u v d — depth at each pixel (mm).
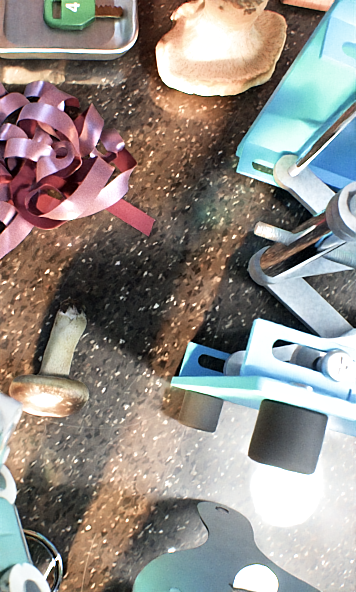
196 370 270
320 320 276
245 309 300
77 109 300
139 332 289
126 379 285
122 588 270
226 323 297
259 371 160
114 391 283
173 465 282
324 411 143
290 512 289
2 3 297
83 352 283
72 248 289
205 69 299
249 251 305
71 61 304
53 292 285
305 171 286
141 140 304
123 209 296
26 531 263
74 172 275
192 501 281
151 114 307
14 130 274
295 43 328
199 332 294
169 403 286
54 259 287
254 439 151
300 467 143
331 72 213
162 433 284
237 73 300
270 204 310
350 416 144
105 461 277
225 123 313
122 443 280
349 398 166
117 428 281
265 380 142
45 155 266
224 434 289
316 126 256
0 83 287
